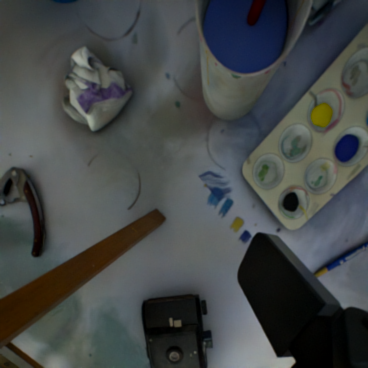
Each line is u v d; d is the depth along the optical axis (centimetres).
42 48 29.0
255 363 39.2
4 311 13.0
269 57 22.2
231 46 22.1
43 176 32.6
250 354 38.8
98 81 25.4
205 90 26.6
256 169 30.8
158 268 35.5
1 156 32.1
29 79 29.8
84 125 30.8
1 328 12.5
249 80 20.7
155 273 35.7
